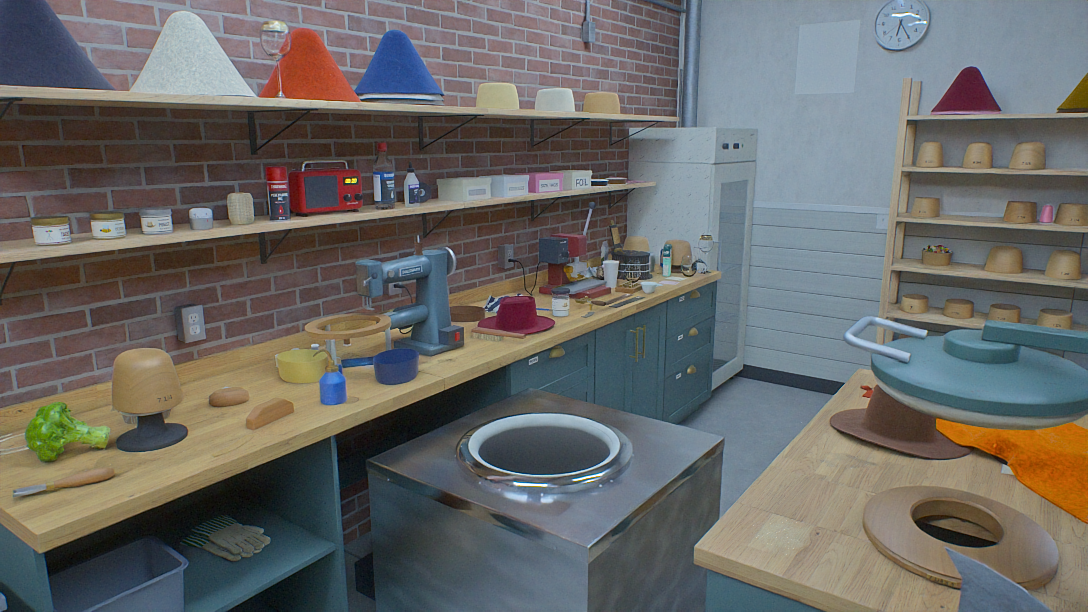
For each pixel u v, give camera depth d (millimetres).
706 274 4227
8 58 1642
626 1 4325
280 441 1926
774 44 4637
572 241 3627
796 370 4941
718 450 2260
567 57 3904
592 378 3279
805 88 4575
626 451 2116
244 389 2205
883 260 4491
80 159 2047
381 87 2567
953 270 4016
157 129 2207
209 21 2297
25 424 2004
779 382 5025
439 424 3046
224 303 2464
